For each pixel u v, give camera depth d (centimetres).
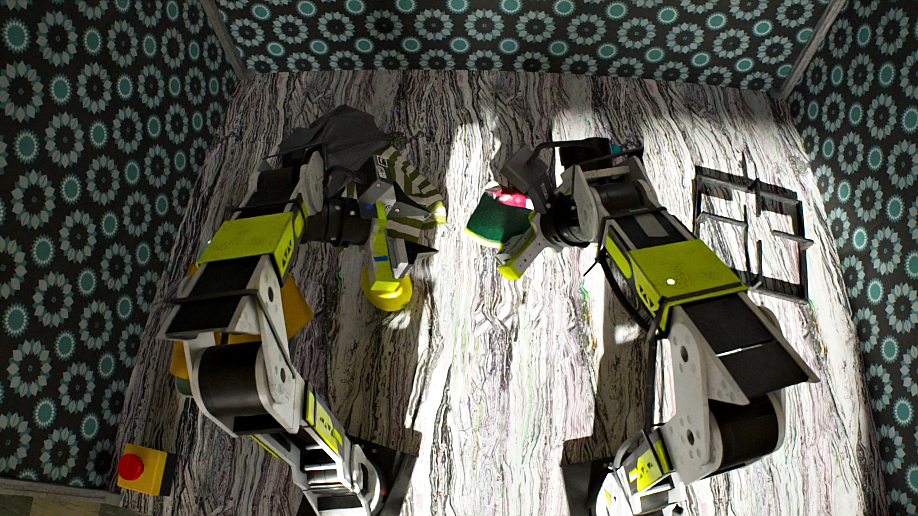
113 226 72.7
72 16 57.7
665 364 74.8
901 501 58.6
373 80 106.5
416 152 96.3
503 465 69.4
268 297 36.5
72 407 63.3
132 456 63.9
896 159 65.3
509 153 95.0
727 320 32.7
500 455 70.1
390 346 78.6
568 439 70.6
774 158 92.2
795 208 86.5
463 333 79.0
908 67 61.1
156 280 85.0
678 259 38.8
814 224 84.7
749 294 79.2
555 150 94.9
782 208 86.7
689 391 32.7
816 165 88.8
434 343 78.5
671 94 100.9
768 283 79.9
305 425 42.8
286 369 38.2
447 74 106.1
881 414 65.9
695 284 35.9
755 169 91.1
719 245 83.8
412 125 99.6
